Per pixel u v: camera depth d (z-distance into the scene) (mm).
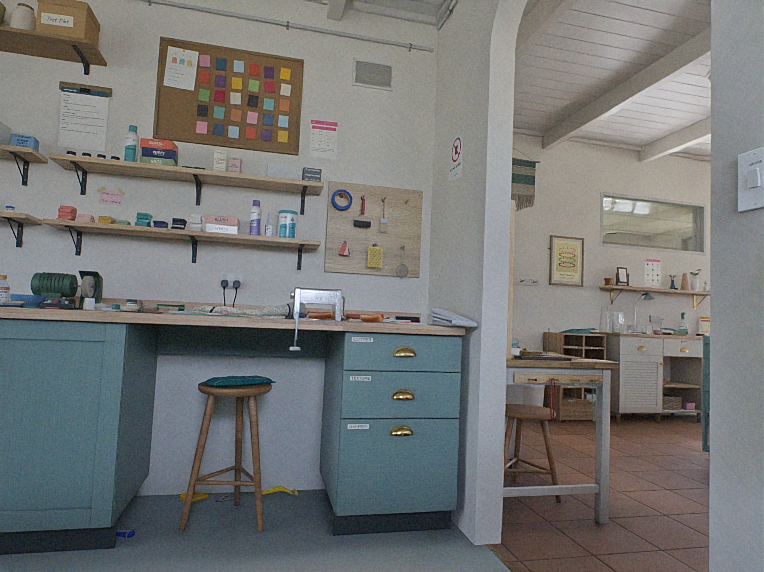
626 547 2076
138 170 2358
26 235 2347
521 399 3145
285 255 2625
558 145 5222
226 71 2591
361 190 2721
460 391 2267
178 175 2415
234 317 1925
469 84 2378
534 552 1992
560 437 4072
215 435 2498
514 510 2431
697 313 5528
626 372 4782
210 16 2597
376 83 2791
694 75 3878
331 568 1793
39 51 2343
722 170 1015
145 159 2353
